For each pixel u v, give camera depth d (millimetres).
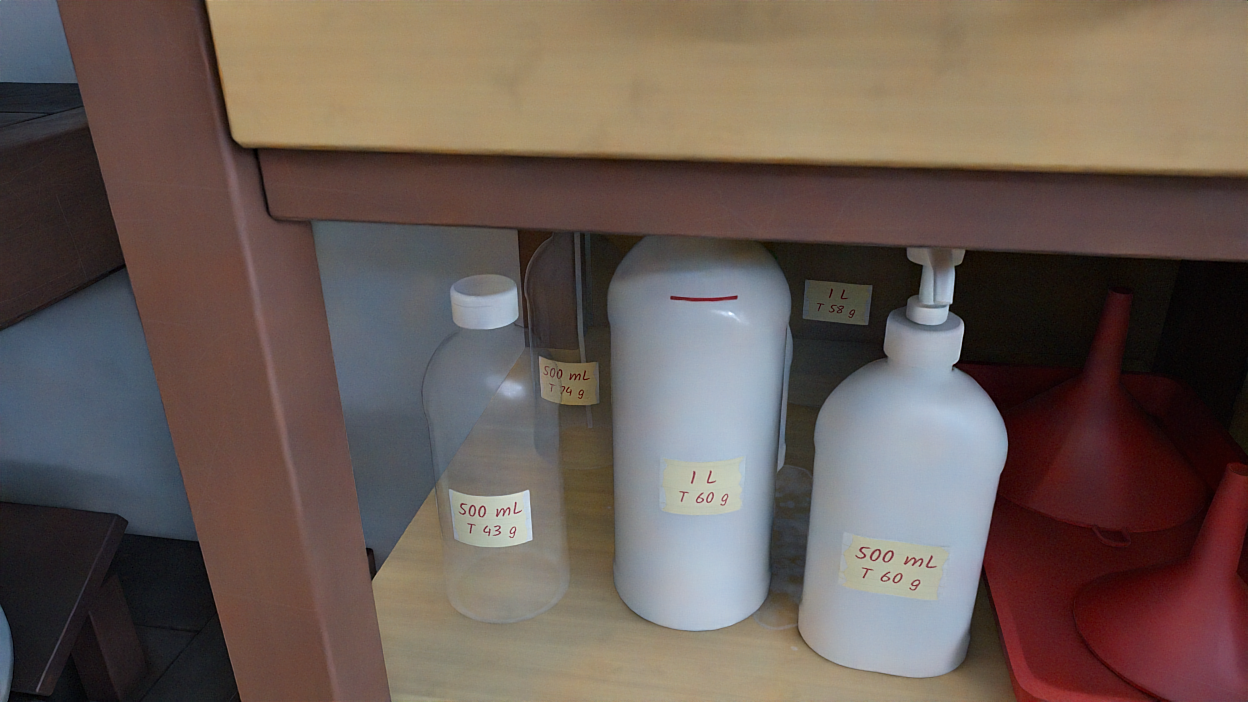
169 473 1012
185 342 307
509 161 271
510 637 464
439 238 828
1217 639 415
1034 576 498
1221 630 416
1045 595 484
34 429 1020
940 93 223
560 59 236
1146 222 246
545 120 244
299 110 255
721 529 438
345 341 894
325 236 848
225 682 823
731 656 450
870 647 431
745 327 393
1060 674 433
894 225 259
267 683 374
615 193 270
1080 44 213
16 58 827
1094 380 559
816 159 236
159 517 1044
